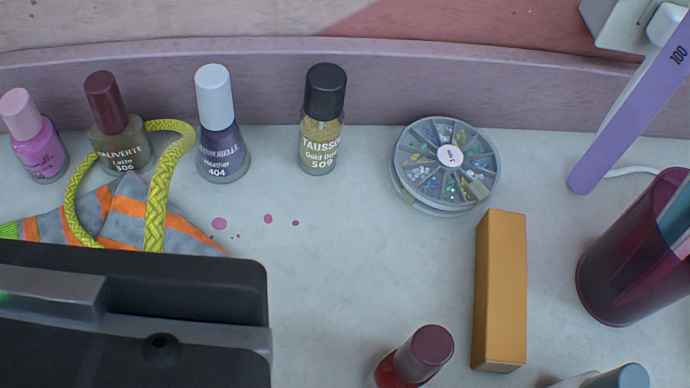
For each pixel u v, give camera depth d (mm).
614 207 352
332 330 287
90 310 70
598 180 329
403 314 297
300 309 291
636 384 205
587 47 333
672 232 240
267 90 320
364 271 307
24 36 278
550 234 334
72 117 319
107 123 273
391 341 288
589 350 296
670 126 380
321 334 285
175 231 285
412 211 331
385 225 324
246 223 314
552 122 369
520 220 307
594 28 284
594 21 283
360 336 287
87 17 276
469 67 314
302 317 289
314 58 299
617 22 266
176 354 69
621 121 289
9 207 298
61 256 78
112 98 261
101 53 280
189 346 71
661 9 246
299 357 277
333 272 305
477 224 332
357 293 300
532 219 339
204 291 77
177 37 303
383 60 305
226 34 306
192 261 80
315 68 274
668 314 313
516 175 355
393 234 322
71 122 324
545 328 301
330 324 289
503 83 329
